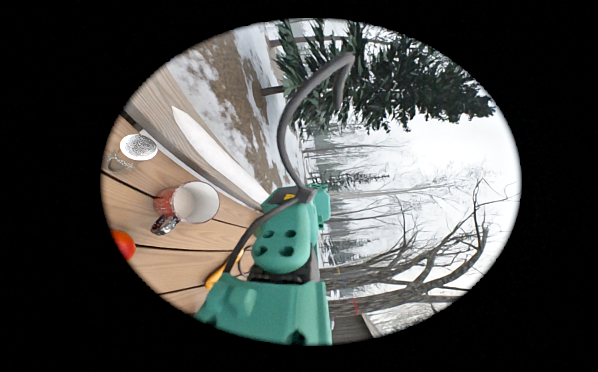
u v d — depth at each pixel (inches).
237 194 11.62
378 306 48.11
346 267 184.26
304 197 2.04
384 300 52.03
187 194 6.53
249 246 12.12
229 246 9.24
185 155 5.74
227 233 9.73
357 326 61.09
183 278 3.54
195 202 7.06
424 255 120.95
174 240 4.45
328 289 109.32
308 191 2.04
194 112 5.77
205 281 4.65
